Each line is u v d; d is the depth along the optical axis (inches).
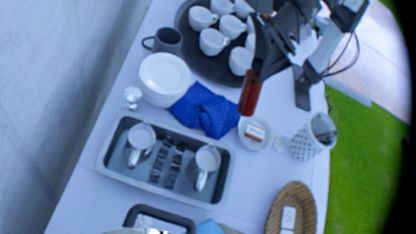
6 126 22.51
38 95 26.50
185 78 29.82
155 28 37.93
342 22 19.60
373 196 47.72
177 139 27.77
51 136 33.49
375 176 50.81
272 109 30.78
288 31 16.56
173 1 41.22
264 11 14.96
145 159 26.69
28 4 19.72
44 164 33.97
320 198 24.13
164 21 38.71
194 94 31.09
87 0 29.63
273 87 32.51
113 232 12.15
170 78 30.15
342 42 79.45
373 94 66.08
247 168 27.07
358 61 74.42
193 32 37.27
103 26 39.16
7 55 19.43
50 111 30.71
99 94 49.56
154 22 38.59
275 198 23.16
